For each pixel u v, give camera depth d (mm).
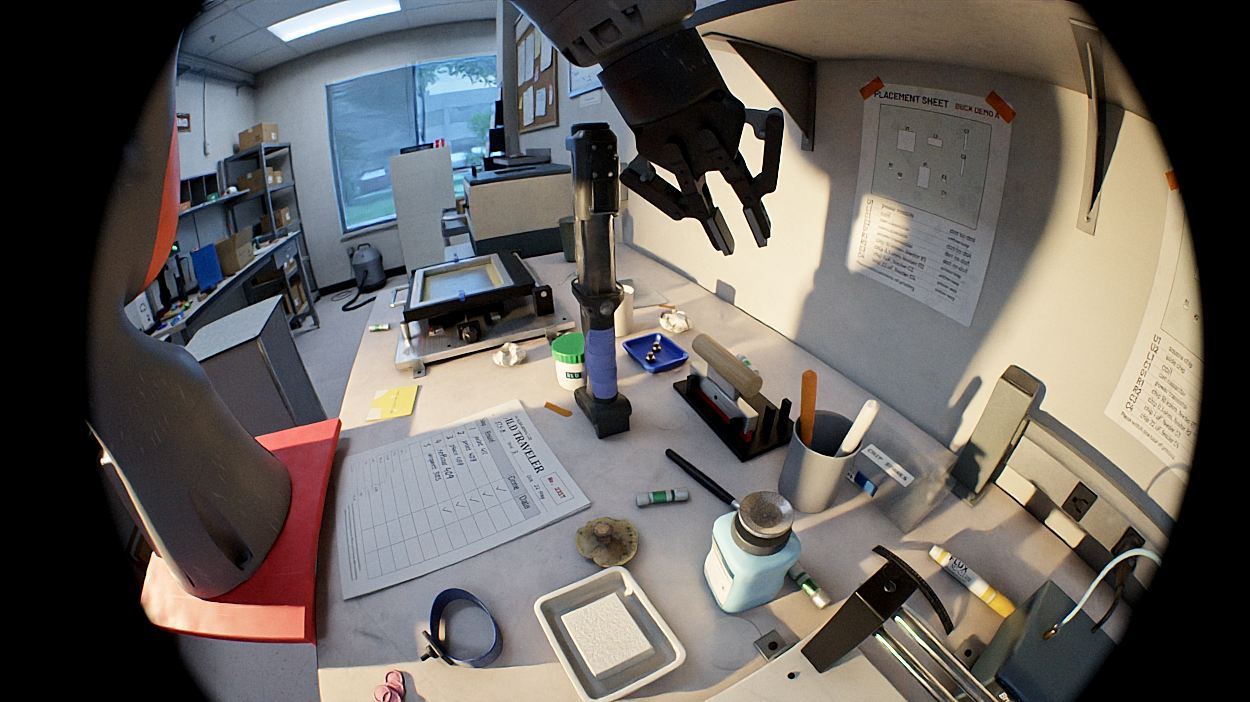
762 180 257
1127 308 178
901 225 439
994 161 291
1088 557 211
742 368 437
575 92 1294
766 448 449
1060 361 270
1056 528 268
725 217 779
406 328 642
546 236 1223
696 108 232
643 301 838
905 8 190
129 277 121
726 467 436
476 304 679
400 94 3015
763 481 415
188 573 154
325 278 3477
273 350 934
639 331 721
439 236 3556
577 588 290
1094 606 157
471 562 321
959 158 331
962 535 310
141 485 126
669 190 305
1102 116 139
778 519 253
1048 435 251
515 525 362
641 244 1148
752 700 201
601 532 322
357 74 2648
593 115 1230
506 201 1111
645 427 498
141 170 103
